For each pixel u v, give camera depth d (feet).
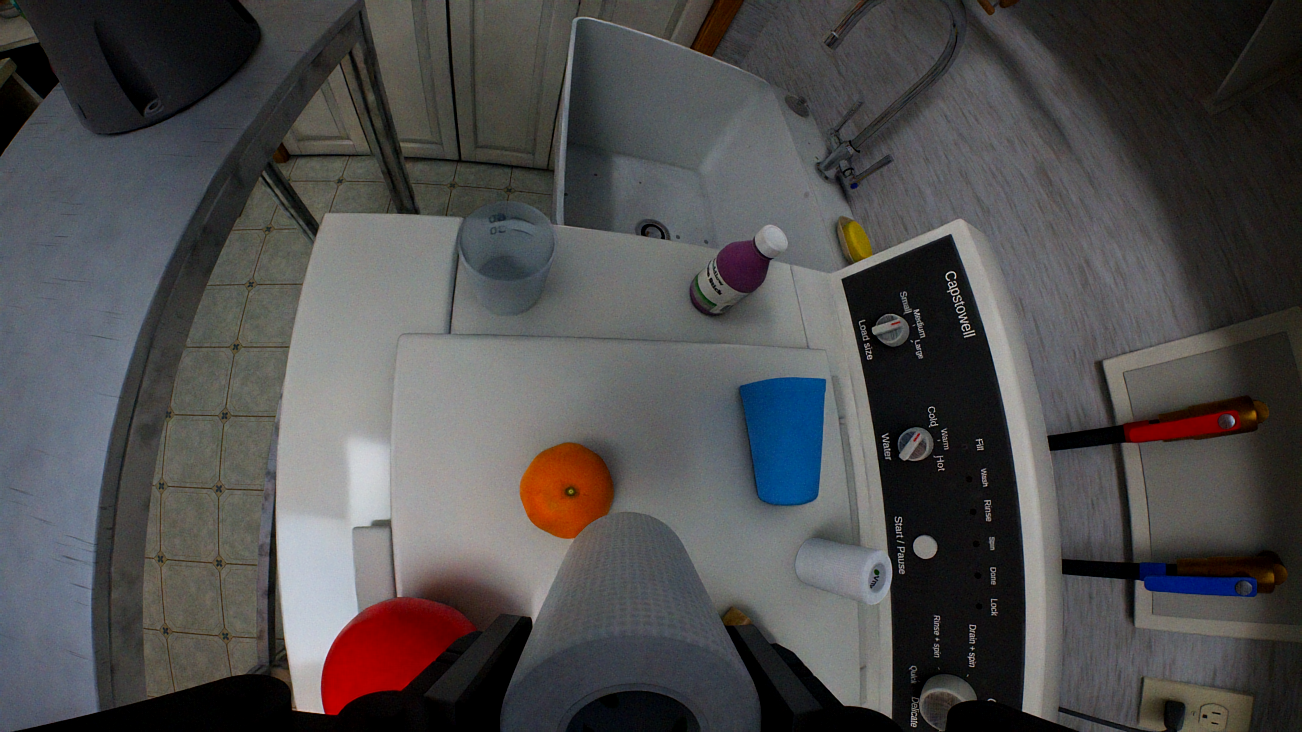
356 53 1.105
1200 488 0.536
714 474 0.923
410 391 0.690
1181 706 0.404
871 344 1.259
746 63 2.950
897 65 1.558
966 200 1.358
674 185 2.830
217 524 2.095
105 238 0.441
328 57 0.924
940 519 0.997
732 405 0.997
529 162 4.223
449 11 2.183
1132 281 0.767
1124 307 0.800
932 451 1.049
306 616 0.524
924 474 1.062
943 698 0.794
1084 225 0.901
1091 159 0.828
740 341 1.148
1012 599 0.769
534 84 3.136
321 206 3.157
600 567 0.225
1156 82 0.542
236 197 0.734
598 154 2.613
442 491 0.669
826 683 0.890
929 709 0.816
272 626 1.884
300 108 0.892
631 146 2.615
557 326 0.925
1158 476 0.663
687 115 2.373
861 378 1.288
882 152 1.769
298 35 0.791
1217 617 0.404
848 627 0.971
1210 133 0.438
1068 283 0.986
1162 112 0.557
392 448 0.650
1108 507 0.825
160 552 1.740
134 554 0.435
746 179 2.422
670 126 2.461
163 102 0.511
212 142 0.624
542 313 0.918
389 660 0.365
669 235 2.658
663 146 2.649
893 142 1.689
